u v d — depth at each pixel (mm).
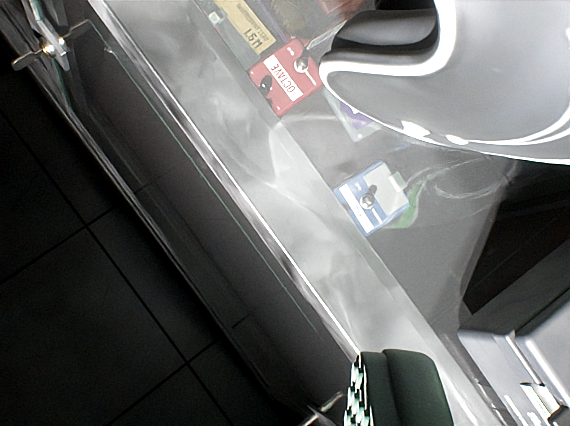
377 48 269
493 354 328
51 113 1209
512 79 224
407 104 284
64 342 1161
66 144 1207
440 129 295
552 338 298
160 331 1199
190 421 1190
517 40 209
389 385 86
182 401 1192
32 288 1162
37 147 1196
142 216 999
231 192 375
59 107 986
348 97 338
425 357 93
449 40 219
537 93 225
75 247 1187
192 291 1021
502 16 204
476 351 344
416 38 250
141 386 1180
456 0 206
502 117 249
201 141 360
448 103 260
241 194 358
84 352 1166
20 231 1170
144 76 388
